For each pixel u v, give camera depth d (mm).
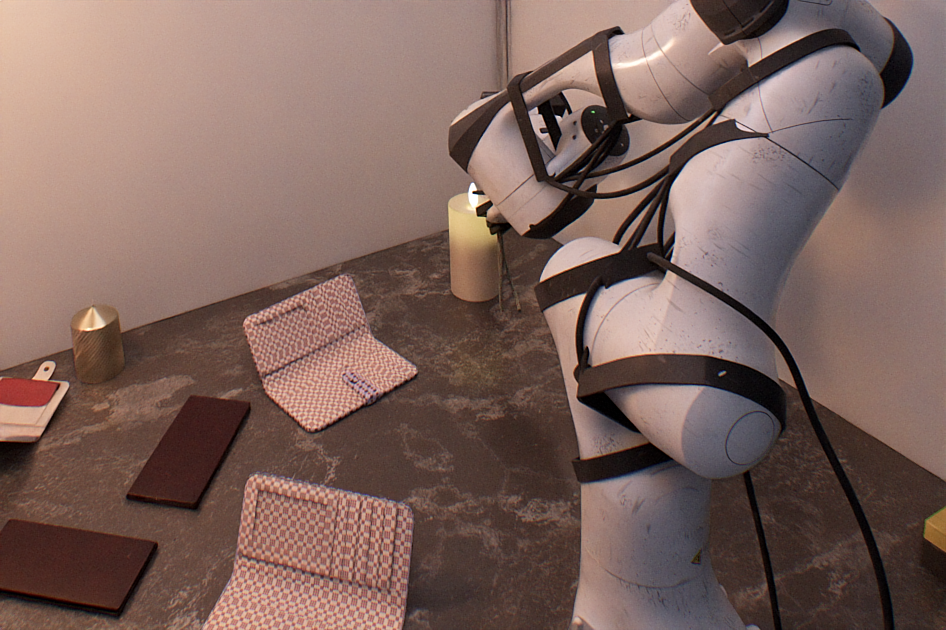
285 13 1497
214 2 1436
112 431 1238
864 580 957
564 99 1339
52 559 1025
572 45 1549
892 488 1073
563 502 1079
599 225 1558
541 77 1088
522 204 1111
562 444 1171
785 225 750
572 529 1040
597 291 807
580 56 1056
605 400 799
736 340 710
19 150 1337
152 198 1446
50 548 1040
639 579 797
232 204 1513
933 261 1051
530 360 1339
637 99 1010
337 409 1243
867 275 1128
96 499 1122
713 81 968
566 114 1590
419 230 1702
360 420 1234
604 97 1031
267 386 1295
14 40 1306
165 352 1404
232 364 1366
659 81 988
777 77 781
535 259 1610
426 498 1096
